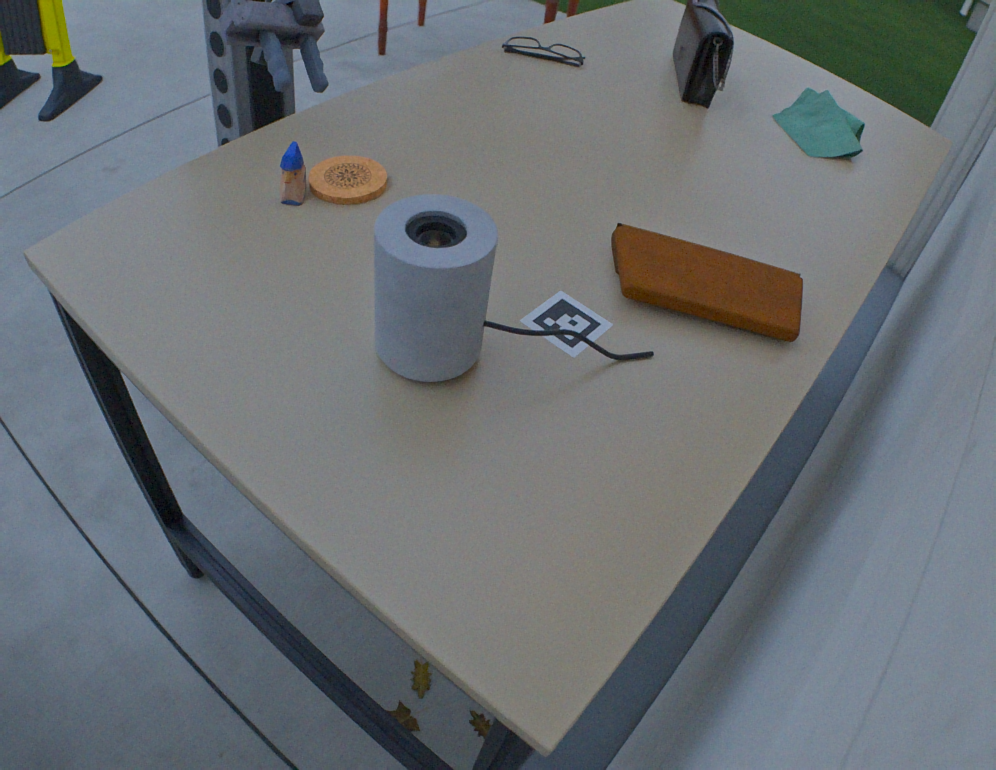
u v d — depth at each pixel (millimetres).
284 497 545
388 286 553
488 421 620
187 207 748
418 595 513
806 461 1693
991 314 569
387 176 828
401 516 551
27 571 1236
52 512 1325
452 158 871
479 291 567
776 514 1548
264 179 796
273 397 602
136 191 757
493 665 488
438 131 910
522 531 558
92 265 673
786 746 375
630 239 766
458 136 908
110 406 871
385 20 2639
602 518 576
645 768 778
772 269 781
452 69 1039
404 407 616
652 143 974
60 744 1053
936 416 558
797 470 1690
